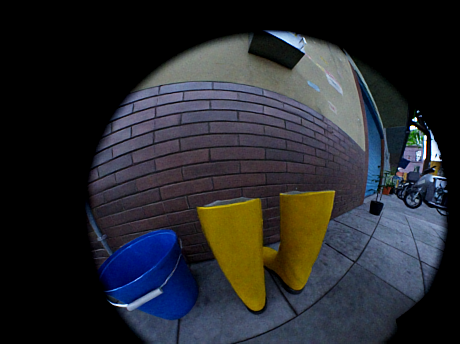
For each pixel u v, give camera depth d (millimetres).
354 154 748
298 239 190
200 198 342
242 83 222
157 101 115
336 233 613
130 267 125
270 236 557
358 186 990
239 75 196
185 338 92
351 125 609
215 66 134
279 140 399
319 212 149
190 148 264
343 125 555
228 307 225
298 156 469
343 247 466
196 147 273
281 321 185
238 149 344
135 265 146
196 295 233
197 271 355
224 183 367
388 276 199
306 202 156
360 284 234
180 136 228
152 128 156
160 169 232
